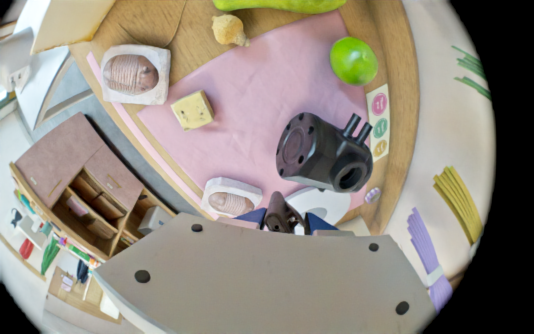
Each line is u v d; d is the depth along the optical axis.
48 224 0.540
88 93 0.508
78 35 0.101
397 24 0.077
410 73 0.102
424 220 0.131
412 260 0.146
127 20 0.129
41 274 0.550
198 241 0.068
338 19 0.125
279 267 0.051
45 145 0.612
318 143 0.135
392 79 0.145
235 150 0.230
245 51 0.159
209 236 0.073
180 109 0.178
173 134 0.217
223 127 0.211
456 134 0.053
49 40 0.062
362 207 0.323
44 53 0.143
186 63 0.167
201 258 0.056
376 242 0.052
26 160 0.437
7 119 0.706
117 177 1.170
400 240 0.218
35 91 0.185
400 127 0.169
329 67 0.162
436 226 0.091
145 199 1.520
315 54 0.155
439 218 0.087
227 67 0.170
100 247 0.920
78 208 0.805
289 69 0.168
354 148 0.133
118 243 1.221
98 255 0.685
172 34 0.147
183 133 0.217
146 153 0.236
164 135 0.218
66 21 0.067
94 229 0.853
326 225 0.096
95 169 0.990
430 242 0.079
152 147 0.229
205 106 0.176
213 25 0.130
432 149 0.109
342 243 0.059
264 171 0.251
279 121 0.205
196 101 0.173
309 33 0.142
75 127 0.905
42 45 0.057
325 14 0.125
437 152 0.098
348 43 0.107
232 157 0.237
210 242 0.068
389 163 0.234
